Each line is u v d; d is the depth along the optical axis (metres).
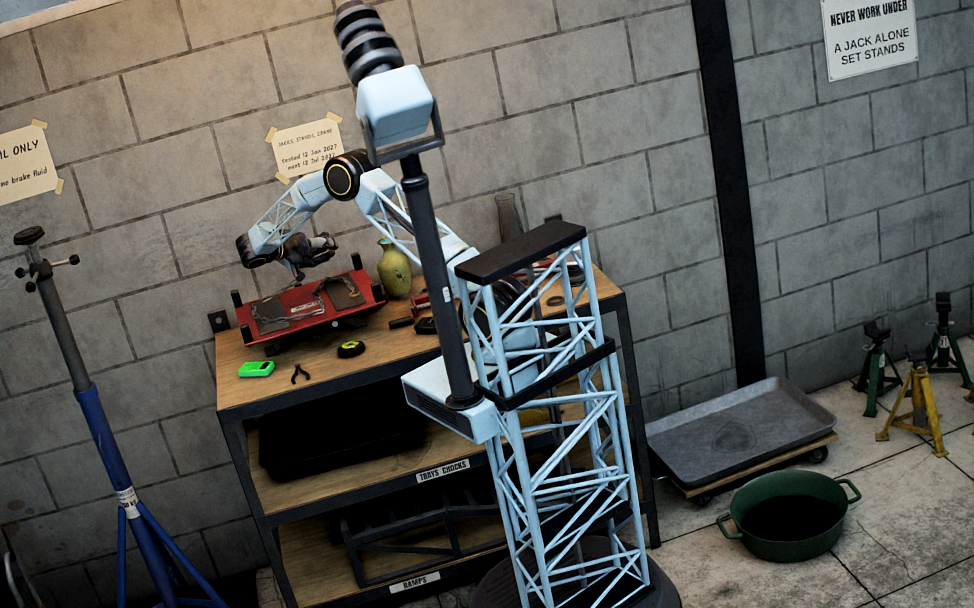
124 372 3.328
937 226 3.873
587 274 2.382
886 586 2.927
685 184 3.560
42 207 3.090
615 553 2.797
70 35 2.941
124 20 2.965
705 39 3.388
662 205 3.567
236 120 3.144
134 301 3.258
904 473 3.393
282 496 3.058
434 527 3.384
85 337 3.259
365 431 3.308
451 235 2.549
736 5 3.383
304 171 3.246
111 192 3.126
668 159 3.514
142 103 3.060
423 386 2.466
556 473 3.423
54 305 2.796
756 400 3.786
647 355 3.753
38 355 3.241
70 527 3.467
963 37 3.623
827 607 2.914
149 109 3.071
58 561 3.500
